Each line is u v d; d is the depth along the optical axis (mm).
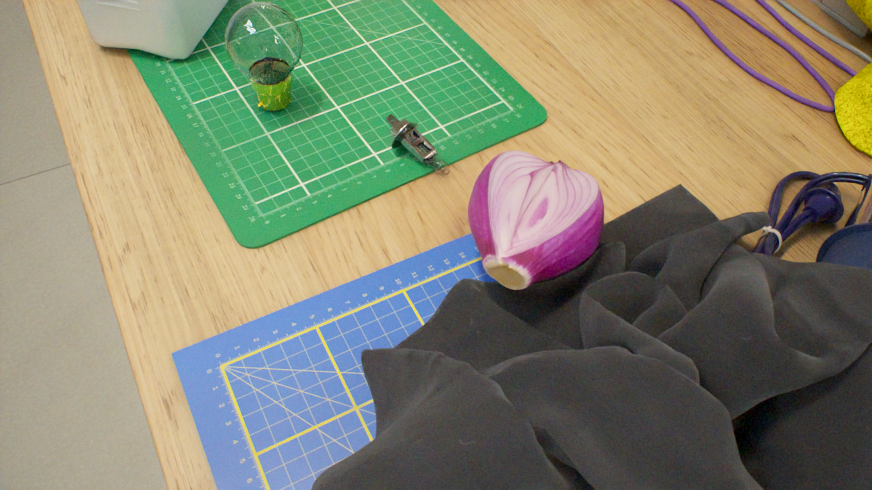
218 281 378
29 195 1359
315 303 369
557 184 369
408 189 424
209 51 493
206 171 423
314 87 474
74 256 1276
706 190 434
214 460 316
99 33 474
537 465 244
